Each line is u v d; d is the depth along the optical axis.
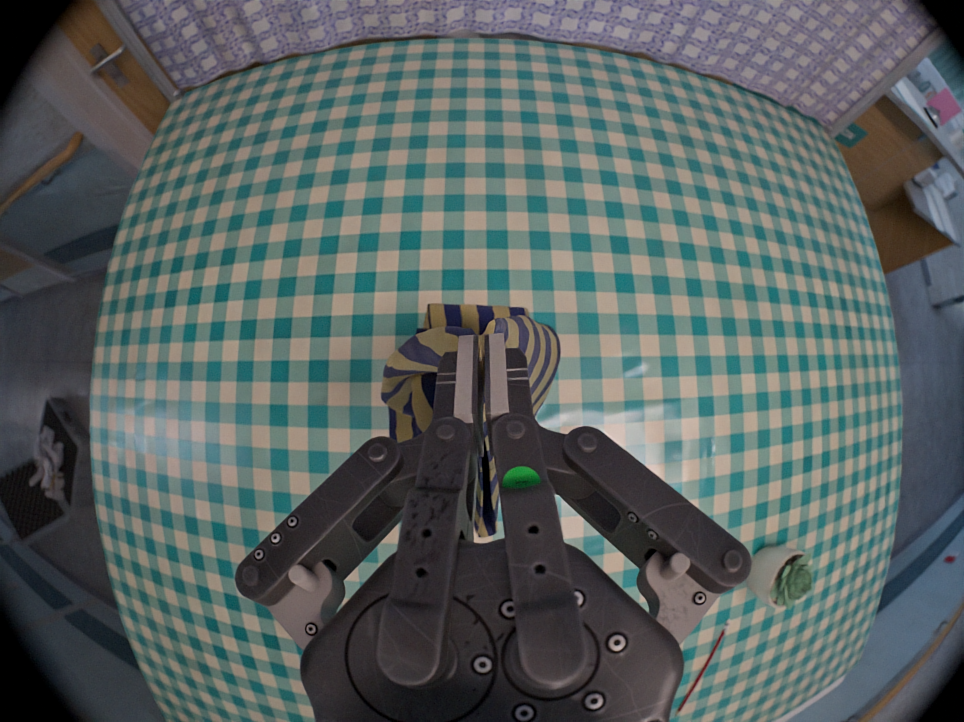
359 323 0.419
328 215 0.436
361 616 0.066
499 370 0.119
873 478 0.441
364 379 0.411
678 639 0.063
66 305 1.196
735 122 0.520
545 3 0.435
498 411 0.107
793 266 0.480
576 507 0.105
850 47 0.319
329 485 0.090
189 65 0.402
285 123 0.455
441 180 0.453
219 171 0.437
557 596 0.064
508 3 0.443
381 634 0.057
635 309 0.445
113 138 0.518
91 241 0.919
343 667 0.057
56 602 0.632
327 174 0.445
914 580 0.906
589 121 0.486
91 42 0.250
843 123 0.503
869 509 0.431
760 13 0.352
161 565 0.346
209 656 0.329
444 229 0.443
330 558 0.084
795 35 0.359
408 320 0.424
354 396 0.407
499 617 0.067
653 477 0.087
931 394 1.523
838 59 0.368
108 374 0.378
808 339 0.463
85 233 0.866
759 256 0.475
